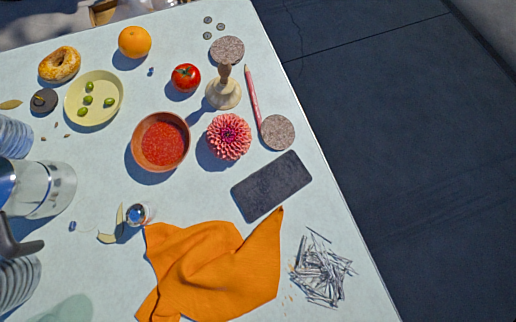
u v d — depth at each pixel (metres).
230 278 0.402
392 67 1.442
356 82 1.400
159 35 0.637
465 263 1.057
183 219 0.469
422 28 1.560
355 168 1.211
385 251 1.071
